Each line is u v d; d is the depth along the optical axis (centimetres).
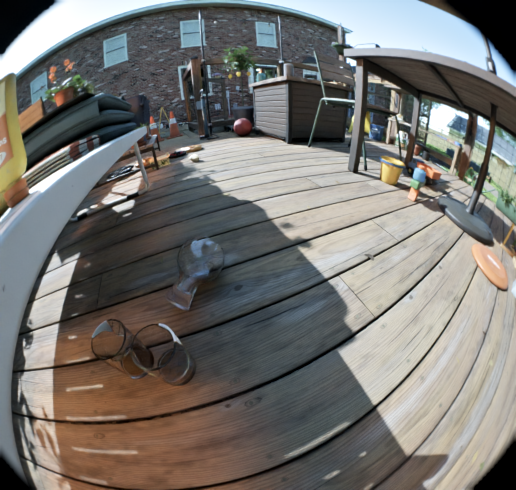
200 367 31.4
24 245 6.3
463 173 133.6
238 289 44.4
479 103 27.8
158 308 41.0
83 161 15.9
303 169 102.3
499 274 32.6
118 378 28.2
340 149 148.2
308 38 536.4
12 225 5.3
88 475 9.9
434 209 71.1
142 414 23.6
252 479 16.3
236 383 29.1
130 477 13.4
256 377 29.8
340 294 41.4
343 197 76.0
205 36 439.2
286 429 22.7
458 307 33.1
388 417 20.5
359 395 25.0
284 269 48.1
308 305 40.1
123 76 433.2
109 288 45.5
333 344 33.0
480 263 39.8
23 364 22.9
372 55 45.2
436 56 19.7
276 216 66.0
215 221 65.7
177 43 424.5
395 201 74.8
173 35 389.7
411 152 108.8
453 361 23.4
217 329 37.1
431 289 38.6
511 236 53.5
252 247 54.7
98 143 35.6
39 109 56.9
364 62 54.9
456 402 16.4
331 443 19.7
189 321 38.6
